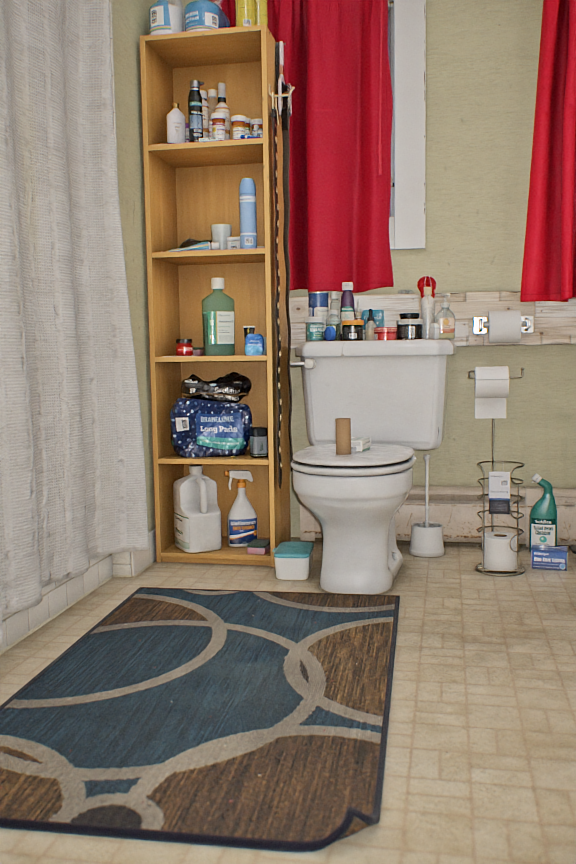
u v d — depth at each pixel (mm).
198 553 2774
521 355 2919
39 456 2147
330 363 2700
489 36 2831
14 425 1950
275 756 1431
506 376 2542
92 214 2447
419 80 2870
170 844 1198
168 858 1165
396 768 1405
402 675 1803
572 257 2750
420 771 1394
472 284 2926
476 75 2852
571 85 2663
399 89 2886
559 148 2767
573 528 2881
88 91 2414
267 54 2572
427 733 1530
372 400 2681
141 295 2707
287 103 2680
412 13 2852
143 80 2640
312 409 2742
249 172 2877
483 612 2222
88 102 2417
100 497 2485
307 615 2186
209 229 2925
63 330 2218
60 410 2216
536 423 2933
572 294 2753
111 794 1316
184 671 1817
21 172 2082
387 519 2371
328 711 1605
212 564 2763
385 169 2859
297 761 1412
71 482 2252
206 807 1274
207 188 2911
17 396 1955
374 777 1356
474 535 2949
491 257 2904
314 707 1624
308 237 2896
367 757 1423
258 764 1404
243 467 2991
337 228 2891
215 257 2721
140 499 2532
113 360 2485
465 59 2853
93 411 2453
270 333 2645
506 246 2891
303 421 3093
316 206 2871
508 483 2666
